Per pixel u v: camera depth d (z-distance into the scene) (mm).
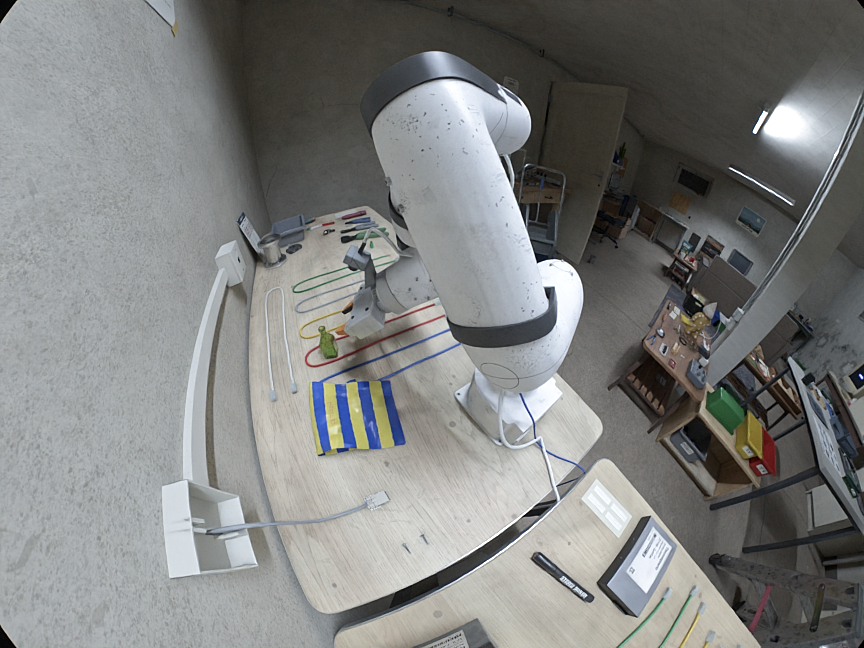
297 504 258
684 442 770
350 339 509
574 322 190
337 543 227
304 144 1131
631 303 1955
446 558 226
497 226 115
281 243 818
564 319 175
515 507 281
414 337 523
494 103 114
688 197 2754
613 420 1094
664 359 858
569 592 165
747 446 412
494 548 680
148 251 153
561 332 164
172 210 208
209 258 353
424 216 128
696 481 679
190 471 129
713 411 638
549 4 493
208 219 357
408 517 271
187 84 160
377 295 362
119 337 96
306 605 146
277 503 251
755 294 587
